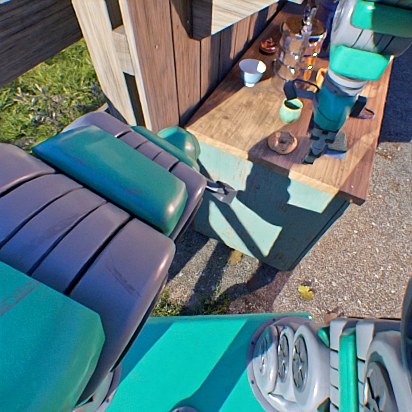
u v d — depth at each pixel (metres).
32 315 0.074
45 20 0.647
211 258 1.541
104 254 0.095
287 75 0.971
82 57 2.438
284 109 0.904
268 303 1.436
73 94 2.157
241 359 0.540
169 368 0.519
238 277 1.497
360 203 0.819
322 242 1.669
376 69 0.340
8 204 0.089
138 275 0.096
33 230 0.088
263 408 0.500
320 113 0.412
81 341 0.078
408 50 3.172
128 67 0.616
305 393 0.305
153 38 0.607
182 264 1.505
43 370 0.070
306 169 0.844
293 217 1.055
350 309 1.460
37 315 0.075
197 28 0.733
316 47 0.894
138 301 0.093
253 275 1.511
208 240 1.601
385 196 1.922
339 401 0.242
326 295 1.487
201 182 0.171
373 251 1.670
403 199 1.923
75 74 2.276
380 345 0.154
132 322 0.090
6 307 0.073
